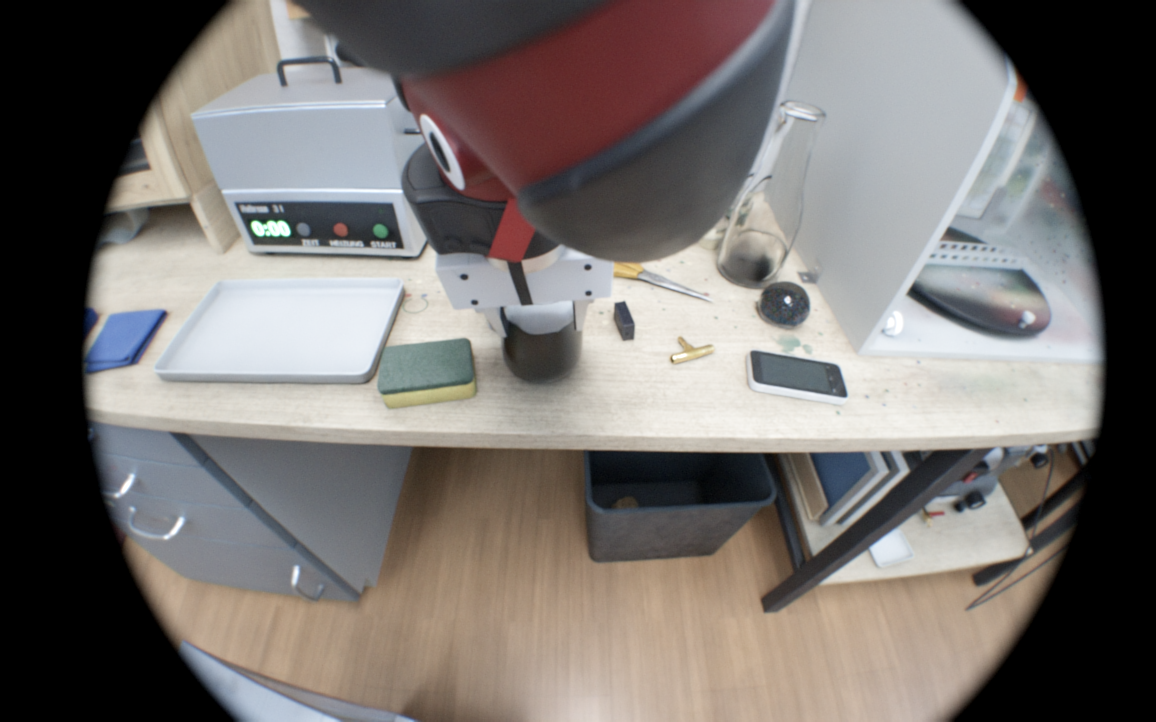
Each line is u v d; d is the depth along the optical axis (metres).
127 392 0.436
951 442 0.486
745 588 1.153
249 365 0.476
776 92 0.095
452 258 0.321
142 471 0.546
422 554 1.162
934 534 1.007
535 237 0.275
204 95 0.534
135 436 0.478
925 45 0.411
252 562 0.807
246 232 0.587
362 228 0.585
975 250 0.691
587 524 1.165
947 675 0.981
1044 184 0.730
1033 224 0.772
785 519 1.047
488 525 1.233
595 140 0.078
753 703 0.959
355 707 0.626
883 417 0.489
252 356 0.486
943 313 0.620
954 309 0.585
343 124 0.485
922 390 0.523
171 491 0.586
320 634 0.994
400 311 0.560
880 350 0.553
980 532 1.010
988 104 0.340
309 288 0.569
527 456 1.395
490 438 0.451
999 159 0.707
